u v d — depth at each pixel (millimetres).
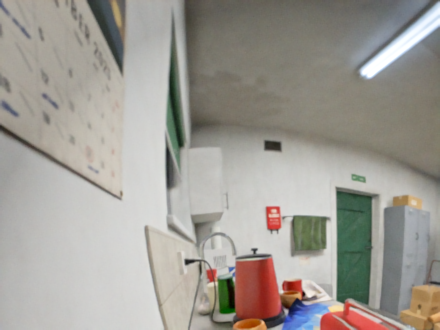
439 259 3858
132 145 203
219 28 501
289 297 787
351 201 2878
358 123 1785
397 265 3076
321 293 917
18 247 52
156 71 222
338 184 2541
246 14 442
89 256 132
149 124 263
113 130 132
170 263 504
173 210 1349
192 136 1618
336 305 832
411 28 458
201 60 716
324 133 2090
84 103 73
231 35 565
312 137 2148
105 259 165
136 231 264
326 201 2585
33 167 51
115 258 190
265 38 623
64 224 92
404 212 2661
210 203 1539
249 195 2173
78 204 106
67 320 99
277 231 2460
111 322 171
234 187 2067
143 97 197
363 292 3595
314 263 2855
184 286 736
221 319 730
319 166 2352
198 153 1316
